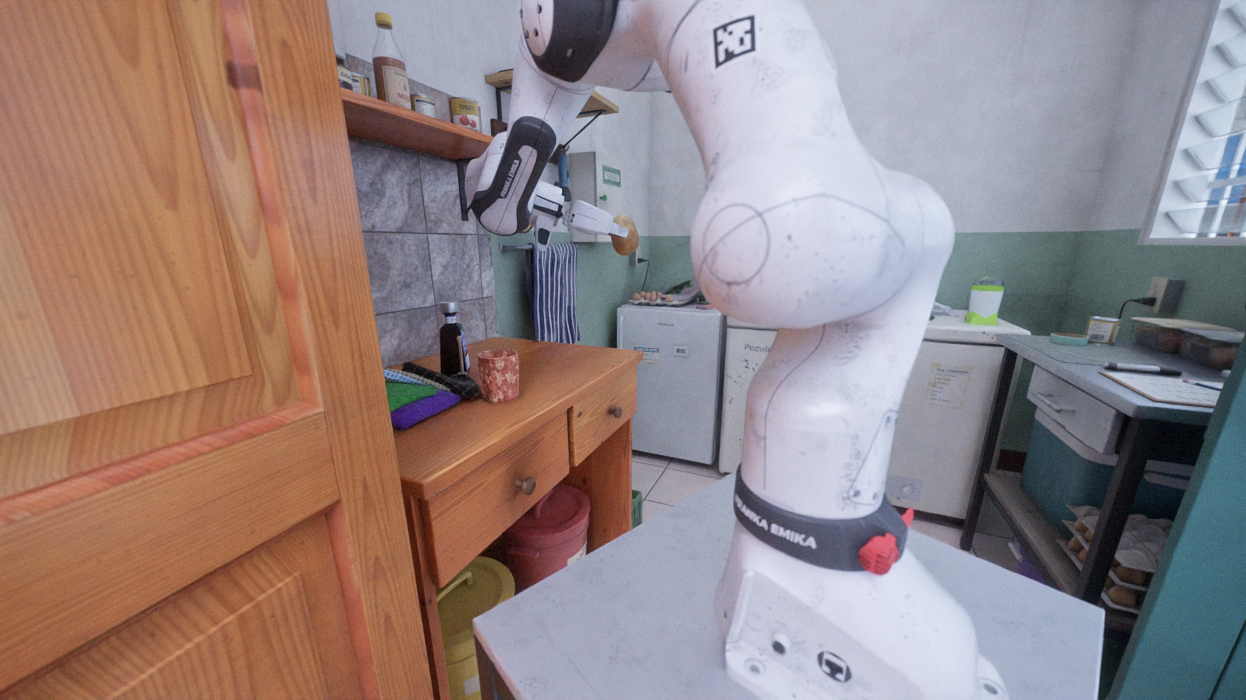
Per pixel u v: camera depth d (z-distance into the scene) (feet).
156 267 1.021
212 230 1.114
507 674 1.157
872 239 0.768
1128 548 3.325
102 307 0.946
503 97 4.758
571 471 4.928
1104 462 3.849
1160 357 3.985
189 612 1.160
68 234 0.892
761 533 1.127
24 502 0.875
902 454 6.088
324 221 1.367
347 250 1.446
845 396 1.003
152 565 1.054
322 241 1.367
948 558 1.571
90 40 0.897
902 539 1.039
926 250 0.943
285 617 1.373
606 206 6.311
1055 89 6.255
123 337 0.980
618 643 1.241
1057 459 4.373
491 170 2.400
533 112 1.900
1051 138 6.392
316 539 1.474
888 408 1.001
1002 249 6.918
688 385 7.381
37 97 0.841
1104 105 6.100
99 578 0.971
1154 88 5.377
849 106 7.269
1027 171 6.582
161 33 0.994
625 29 1.273
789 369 1.116
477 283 4.619
